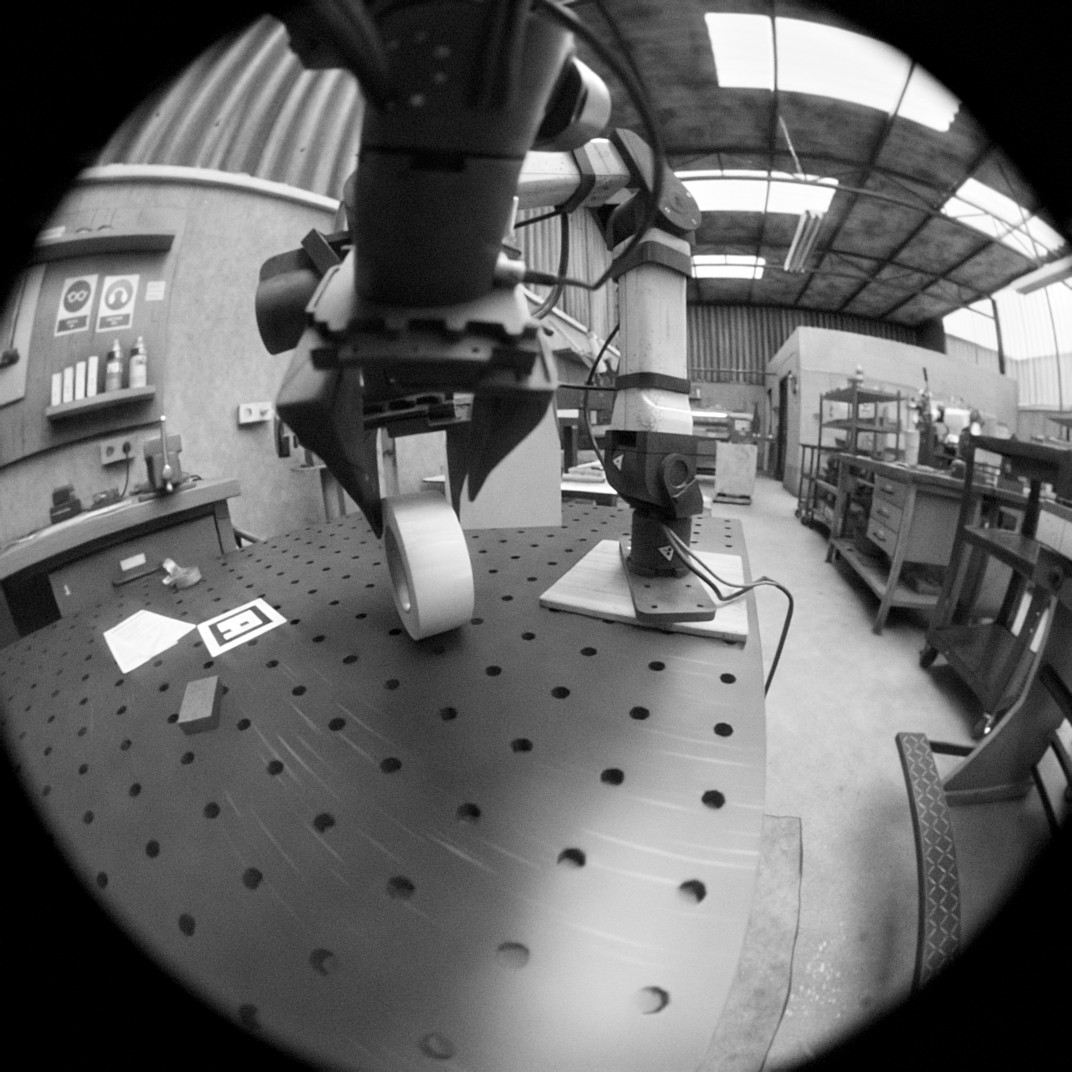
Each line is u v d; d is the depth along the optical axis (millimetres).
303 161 817
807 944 242
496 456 157
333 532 590
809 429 4348
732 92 1247
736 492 4154
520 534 558
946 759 507
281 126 576
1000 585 871
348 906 71
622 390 310
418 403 224
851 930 216
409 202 68
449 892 88
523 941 69
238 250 768
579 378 4132
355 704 194
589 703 206
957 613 1234
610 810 131
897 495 1212
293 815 106
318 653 243
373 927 65
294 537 563
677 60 1024
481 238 89
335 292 96
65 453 355
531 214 2700
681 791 136
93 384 384
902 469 1117
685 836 112
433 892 87
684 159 2562
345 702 194
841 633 1373
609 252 4915
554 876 99
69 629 150
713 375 8220
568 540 524
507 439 147
